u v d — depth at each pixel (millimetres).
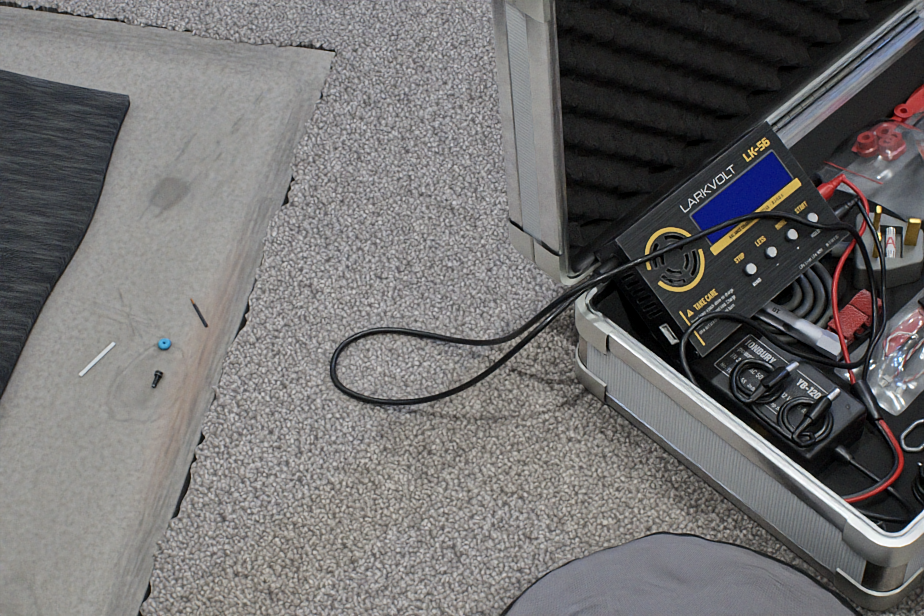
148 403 1408
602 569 1283
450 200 1503
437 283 1460
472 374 1415
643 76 1311
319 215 1499
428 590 1320
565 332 1433
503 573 1325
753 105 1434
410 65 1581
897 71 1497
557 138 1257
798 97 1437
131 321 1448
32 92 1562
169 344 1432
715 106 1382
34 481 1374
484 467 1372
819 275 1441
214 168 1526
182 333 1441
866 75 1463
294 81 1574
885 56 1472
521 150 1290
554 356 1422
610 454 1375
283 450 1384
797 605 1272
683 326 1333
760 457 1287
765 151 1380
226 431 1393
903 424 1372
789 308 1421
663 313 1338
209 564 1335
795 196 1380
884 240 1443
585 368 1388
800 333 1397
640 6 1266
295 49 1593
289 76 1577
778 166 1380
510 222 1352
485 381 1411
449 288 1458
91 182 1509
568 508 1352
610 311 1387
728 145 1412
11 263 1467
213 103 1563
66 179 1511
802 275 1438
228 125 1550
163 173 1525
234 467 1377
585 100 1281
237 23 1611
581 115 1307
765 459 1284
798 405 1339
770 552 1328
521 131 1277
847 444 1351
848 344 1407
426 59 1584
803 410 1340
